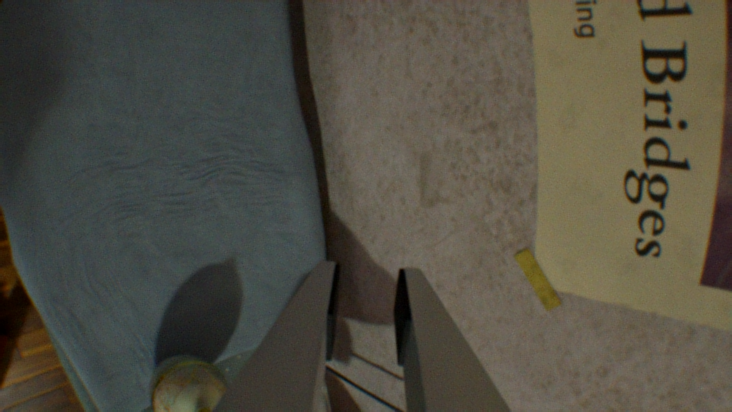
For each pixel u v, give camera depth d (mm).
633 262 277
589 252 307
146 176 342
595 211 295
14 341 816
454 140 384
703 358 237
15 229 250
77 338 298
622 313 292
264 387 85
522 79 314
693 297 239
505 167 350
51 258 278
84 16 267
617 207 279
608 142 272
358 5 425
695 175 223
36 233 266
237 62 392
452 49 356
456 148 385
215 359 415
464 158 381
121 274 333
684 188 232
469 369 96
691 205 230
